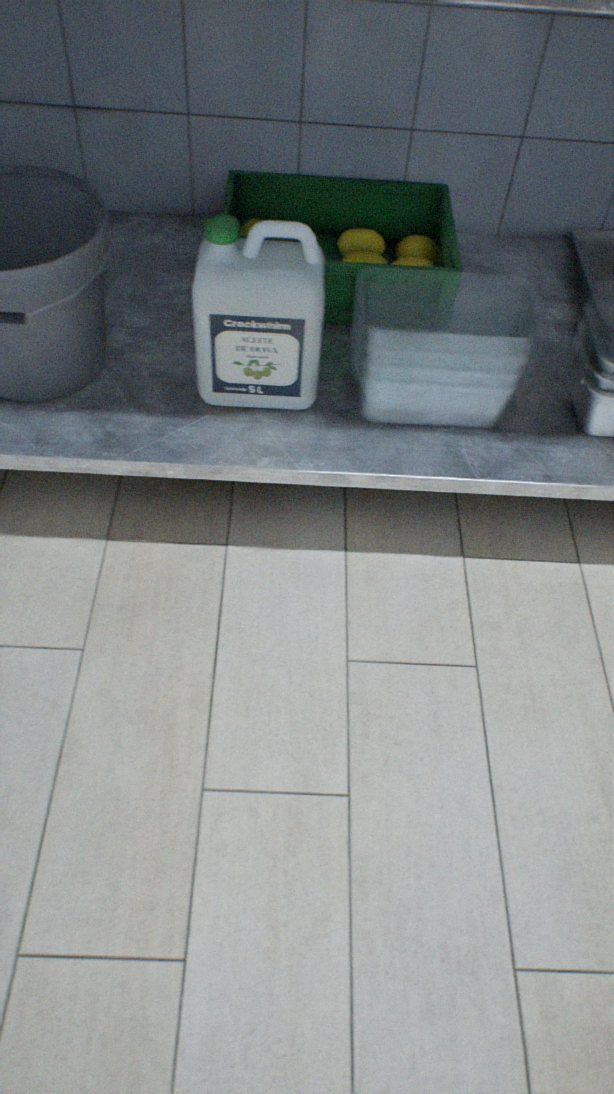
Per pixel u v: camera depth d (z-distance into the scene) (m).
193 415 1.284
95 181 1.605
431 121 1.508
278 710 1.223
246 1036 0.963
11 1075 0.926
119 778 1.145
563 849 1.121
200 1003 0.981
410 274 1.361
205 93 1.476
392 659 1.289
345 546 1.424
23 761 1.152
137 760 1.163
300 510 1.467
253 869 1.080
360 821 1.128
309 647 1.293
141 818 1.113
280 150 1.553
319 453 1.249
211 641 1.290
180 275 1.509
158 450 1.233
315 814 1.130
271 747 1.187
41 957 1.003
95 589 1.339
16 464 1.222
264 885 1.068
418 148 1.546
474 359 1.410
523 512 1.495
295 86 1.465
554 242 1.653
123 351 1.368
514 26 1.386
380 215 1.571
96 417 1.268
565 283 1.566
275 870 1.081
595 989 1.016
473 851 1.112
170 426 1.266
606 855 1.119
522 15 1.373
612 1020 0.996
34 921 1.026
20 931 1.019
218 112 1.501
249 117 1.508
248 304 1.144
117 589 1.339
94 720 1.196
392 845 1.110
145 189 1.616
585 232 1.610
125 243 1.561
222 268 1.132
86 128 1.527
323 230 1.597
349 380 1.357
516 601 1.372
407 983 1.008
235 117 1.508
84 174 1.596
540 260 1.610
